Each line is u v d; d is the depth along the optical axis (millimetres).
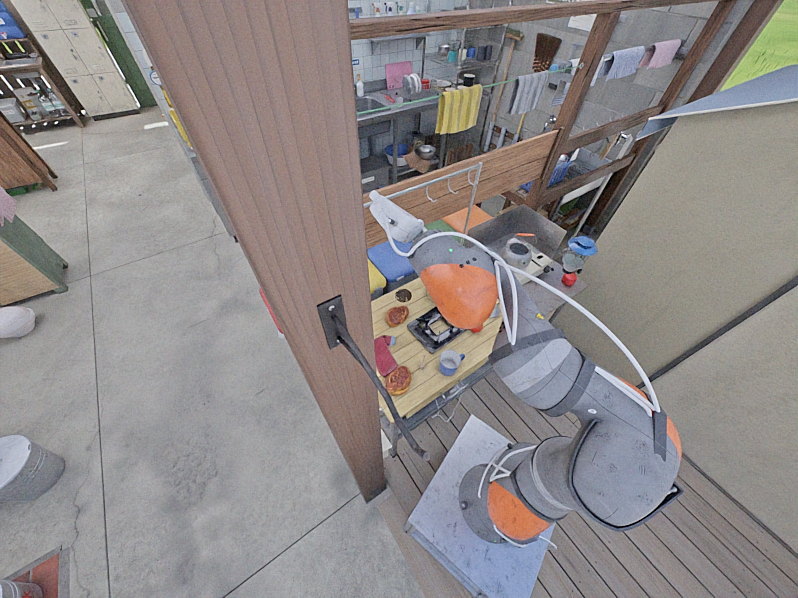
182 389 1955
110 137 4182
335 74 216
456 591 1386
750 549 1517
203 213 3151
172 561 1428
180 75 171
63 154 3842
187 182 3518
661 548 1508
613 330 1831
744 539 1542
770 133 1037
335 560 1448
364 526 1534
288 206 260
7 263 2121
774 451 1396
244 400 1923
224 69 180
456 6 3176
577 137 1816
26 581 1361
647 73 2302
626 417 499
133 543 1464
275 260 288
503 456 867
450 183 1426
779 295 1170
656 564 1469
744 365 1353
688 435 1698
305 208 270
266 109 205
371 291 1839
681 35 2080
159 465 1678
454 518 1086
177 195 3344
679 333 1534
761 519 1564
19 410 1841
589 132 1861
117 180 3498
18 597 1230
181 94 177
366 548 1480
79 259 2670
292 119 218
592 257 1745
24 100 4109
